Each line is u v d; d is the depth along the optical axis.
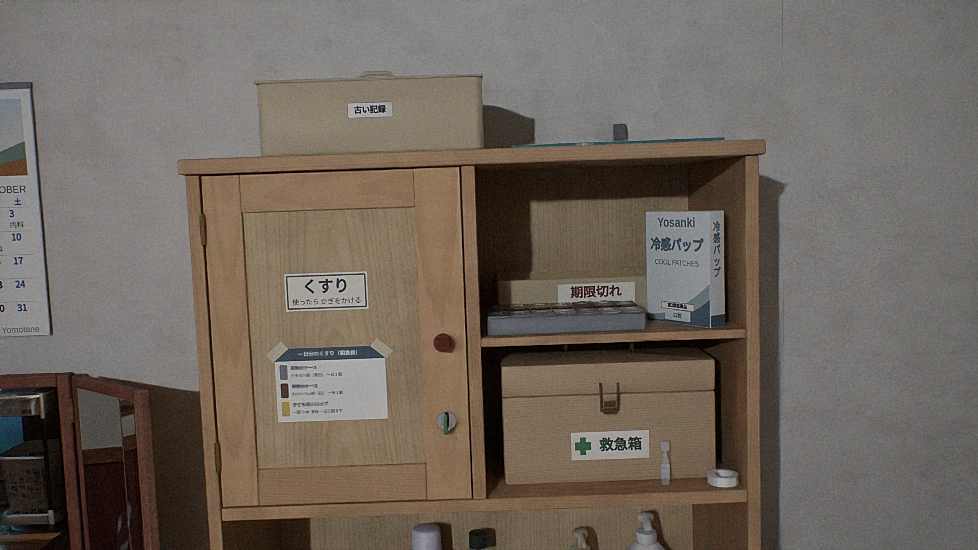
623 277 1.307
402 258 1.137
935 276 1.476
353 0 1.428
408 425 1.158
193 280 1.130
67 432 1.421
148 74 1.437
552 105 1.445
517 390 1.202
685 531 1.488
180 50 1.434
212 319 1.137
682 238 1.187
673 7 1.432
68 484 1.429
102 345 1.479
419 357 1.149
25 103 1.430
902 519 1.515
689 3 1.431
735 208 1.171
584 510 1.484
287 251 1.135
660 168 1.430
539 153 1.106
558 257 1.443
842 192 1.462
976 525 1.517
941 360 1.489
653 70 1.441
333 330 1.145
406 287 1.141
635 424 1.208
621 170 1.430
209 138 1.447
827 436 1.501
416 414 1.157
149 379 1.484
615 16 1.433
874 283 1.476
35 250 1.452
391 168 1.145
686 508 1.484
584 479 1.214
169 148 1.448
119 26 1.429
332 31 1.432
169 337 1.478
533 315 1.158
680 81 1.443
